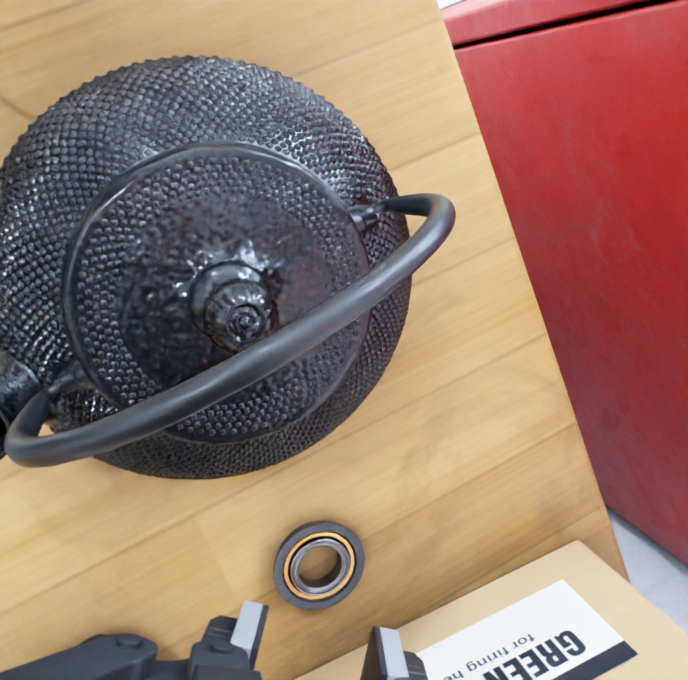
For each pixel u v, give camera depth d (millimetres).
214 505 305
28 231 217
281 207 224
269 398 233
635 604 318
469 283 325
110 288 212
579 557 353
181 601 308
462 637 325
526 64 457
